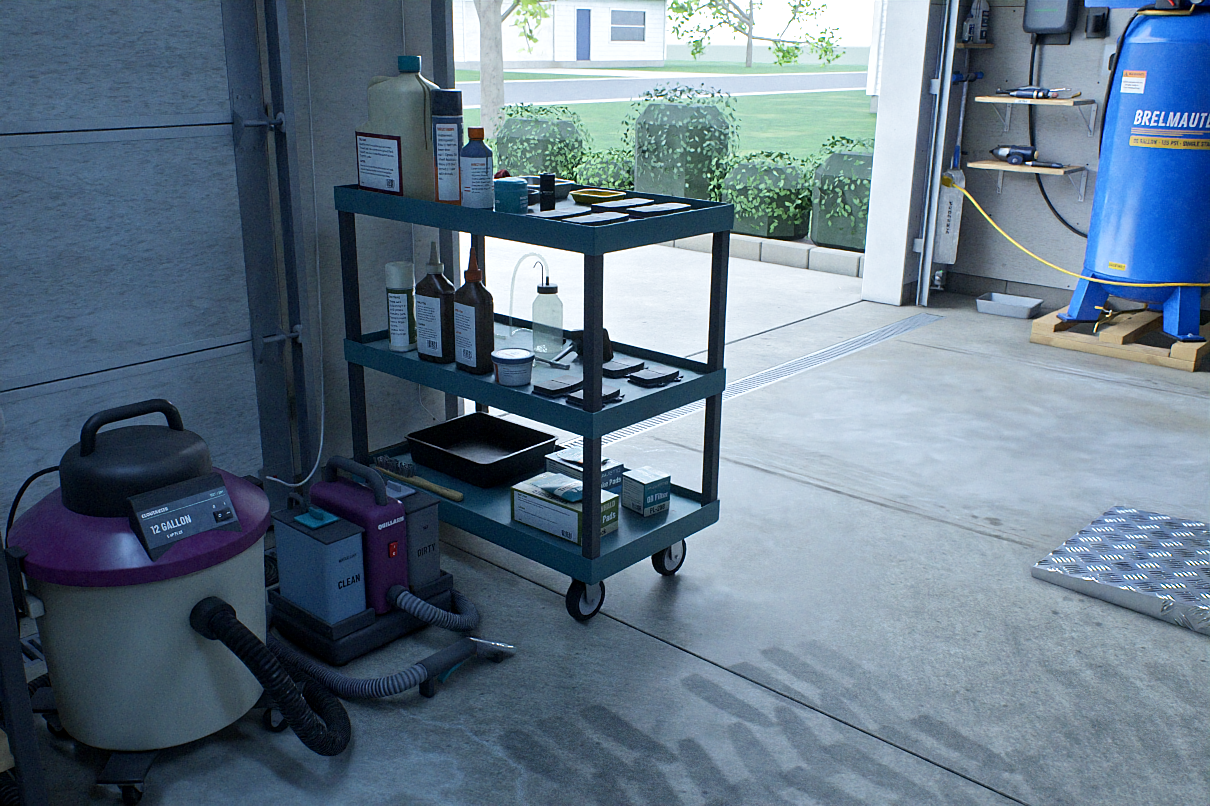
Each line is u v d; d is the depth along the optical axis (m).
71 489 1.688
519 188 2.164
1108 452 3.315
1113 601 2.415
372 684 1.979
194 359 2.462
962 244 5.326
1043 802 1.780
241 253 2.493
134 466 1.680
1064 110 4.873
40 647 2.206
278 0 2.366
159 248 2.347
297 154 2.603
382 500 2.133
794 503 2.922
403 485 2.318
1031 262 5.123
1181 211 4.138
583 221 2.060
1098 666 2.172
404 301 2.511
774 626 2.306
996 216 5.184
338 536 2.078
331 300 2.764
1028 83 4.950
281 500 2.715
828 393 3.841
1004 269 5.216
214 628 1.679
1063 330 4.546
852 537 2.725
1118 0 4.182
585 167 7.216
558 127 7.348
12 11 2.038
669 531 2.348
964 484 3.061
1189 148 4.067
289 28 2.517
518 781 1.815
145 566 1.631
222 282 2.473
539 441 2.747
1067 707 2.036
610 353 2.476
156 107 2.276
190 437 1.789
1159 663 2.185
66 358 2.251
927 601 2.417
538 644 2.227
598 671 2.134
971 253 5.306
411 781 1.812
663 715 1.998
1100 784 1.825
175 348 2.423
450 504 2.436
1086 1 4.258
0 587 1.376
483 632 2.270
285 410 2.670
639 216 2.198
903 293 5.141
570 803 1.765
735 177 6.388
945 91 4.811
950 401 3.770
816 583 2.491
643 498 2.412
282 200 2.536
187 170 2.355
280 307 2.606
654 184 6.749
